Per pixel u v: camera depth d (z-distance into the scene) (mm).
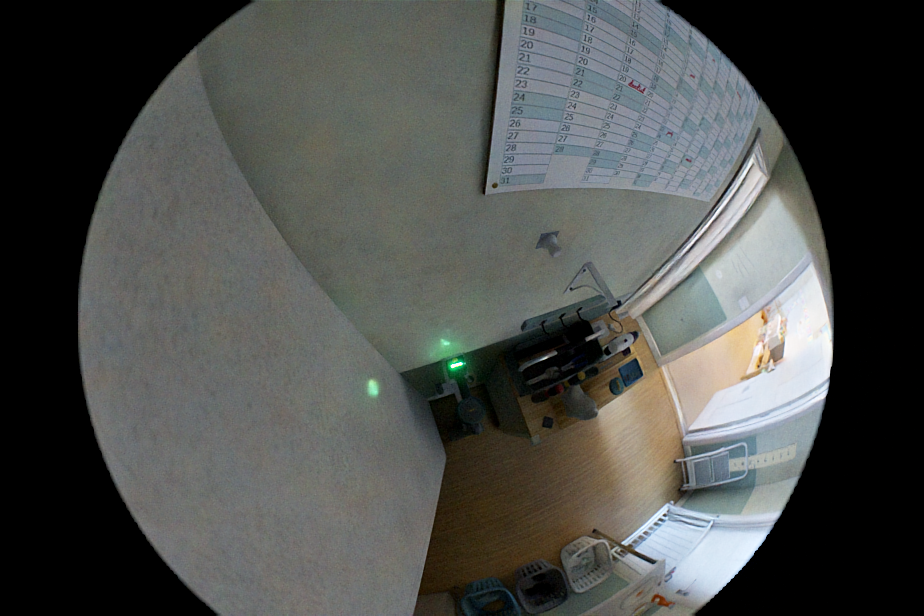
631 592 334
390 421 439
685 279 1313
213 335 84
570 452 1528
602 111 161
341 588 72
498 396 1356
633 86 118
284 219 192
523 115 167
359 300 373
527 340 923
